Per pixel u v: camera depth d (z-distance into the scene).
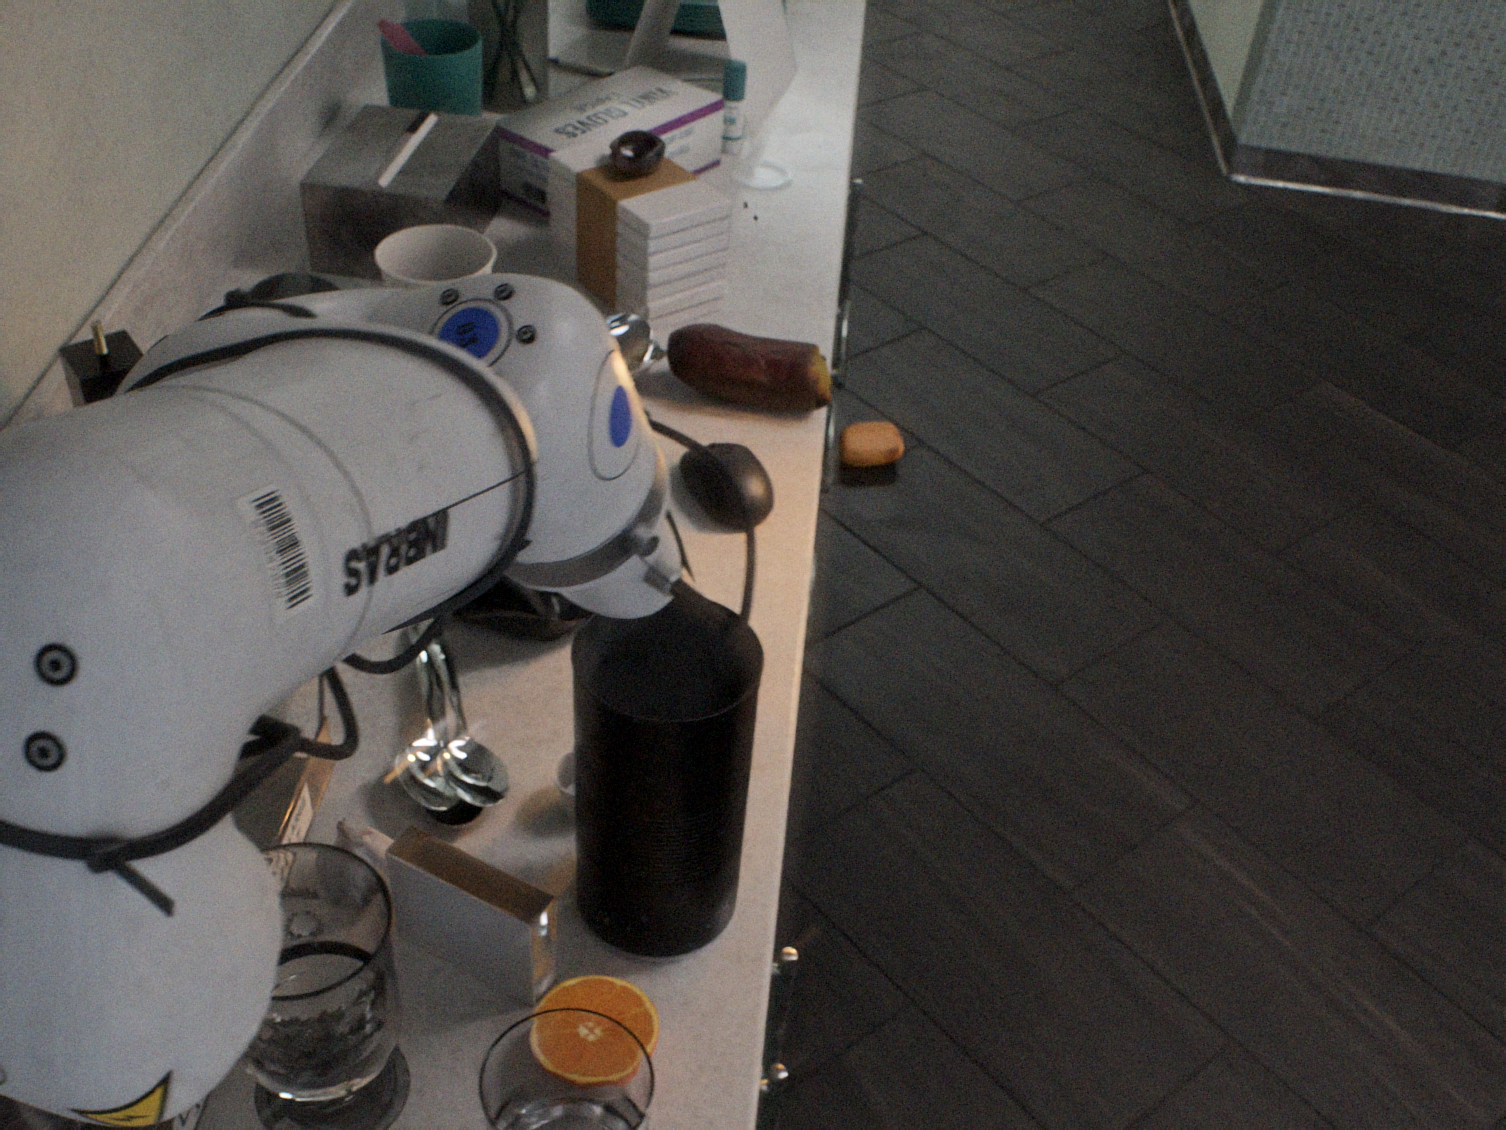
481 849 0.961
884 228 3.485
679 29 1.888
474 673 1.070
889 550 2.660
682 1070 0.860
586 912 0.910
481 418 0.411
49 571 0.288
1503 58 3.515
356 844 0.899
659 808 0.810
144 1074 0.334
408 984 0.888
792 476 1.253
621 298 1.395
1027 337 3.189
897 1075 1.930
